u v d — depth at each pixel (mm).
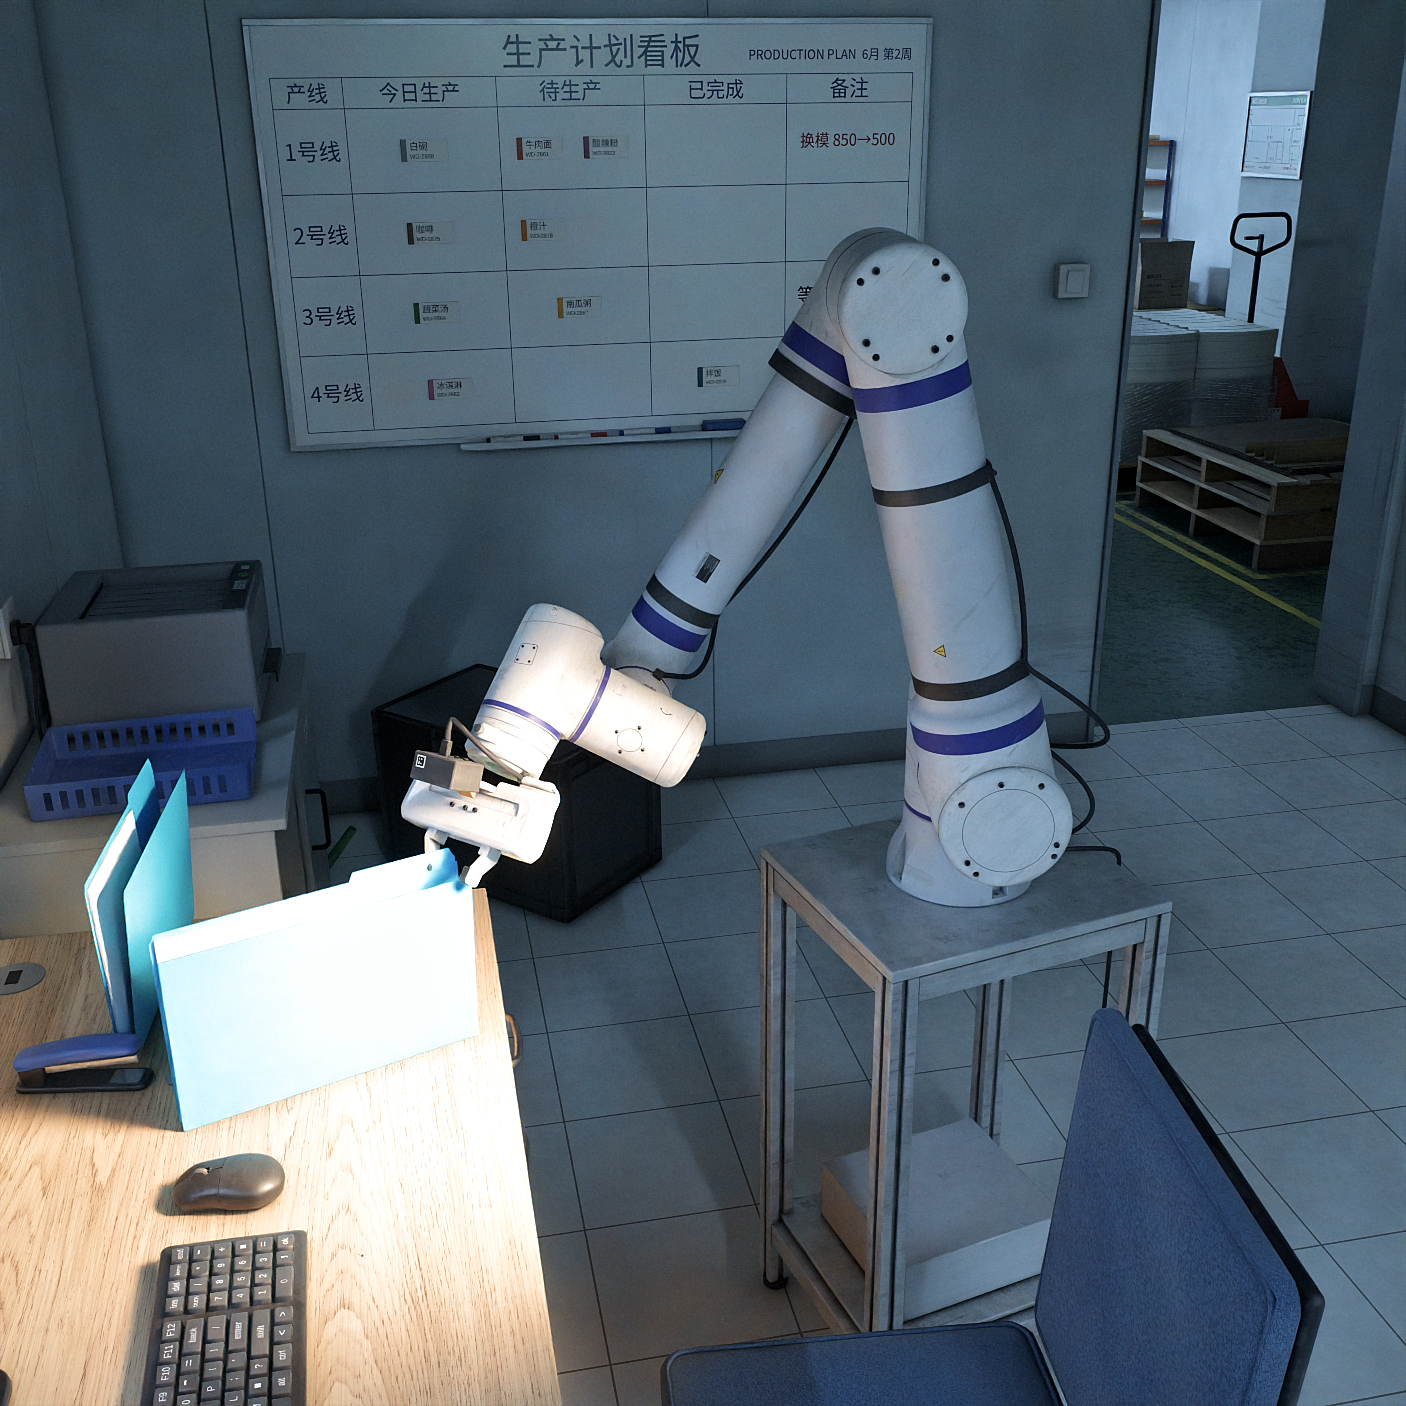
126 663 2623
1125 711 4681
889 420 1591
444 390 3693
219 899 2382
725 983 3245
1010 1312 2153
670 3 3498
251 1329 1324
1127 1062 1470
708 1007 3159
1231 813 3995
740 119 3610
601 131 3556
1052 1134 2752
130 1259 1429
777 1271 2381
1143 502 7056
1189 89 13470
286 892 2828
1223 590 5842
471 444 3688
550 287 3662
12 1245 1449
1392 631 4490
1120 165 3854
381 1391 1277
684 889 3641
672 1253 2477
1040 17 3680
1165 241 13339
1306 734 4491
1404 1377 2216
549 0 3444
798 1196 2604
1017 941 1881
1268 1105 2824
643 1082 2916
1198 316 7879
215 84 3369
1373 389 4375
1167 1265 1343
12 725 2581
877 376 1575
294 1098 1661
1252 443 6299
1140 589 5868
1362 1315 2331
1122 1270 1450
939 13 3628
